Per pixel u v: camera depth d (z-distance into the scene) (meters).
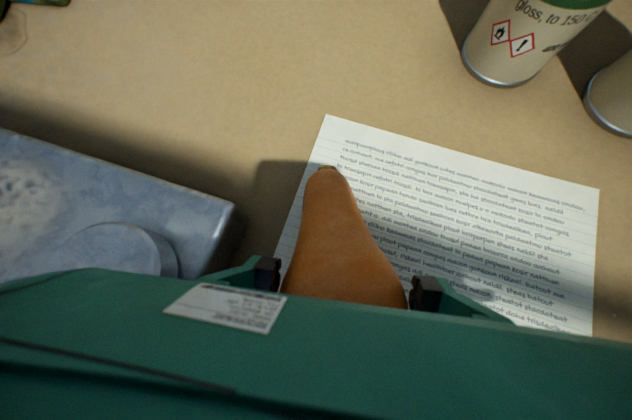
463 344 0.065
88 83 0.215
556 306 0.170
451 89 0.214
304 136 0.202
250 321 0.067
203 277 0.102
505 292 0.172
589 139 0.202
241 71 0.218
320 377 0.053
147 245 0.125
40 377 0.051
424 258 0.178
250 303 0.074
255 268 0.117
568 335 0.074
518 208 0.187
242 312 0.070
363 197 0.189
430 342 0.065
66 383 0.050
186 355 0.055
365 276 0.113
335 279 0.111
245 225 0.179
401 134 0.203
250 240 0.182
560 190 0.190
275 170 0.195
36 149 0.160
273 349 0.059
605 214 0.186
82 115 0.207
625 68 0.185
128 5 0.236
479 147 0.200
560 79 0.216
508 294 0.172
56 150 0.161
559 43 0.179
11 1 0.234
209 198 0.153
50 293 0.072
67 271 0.083
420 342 0.065
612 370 0.062
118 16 0.232
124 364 0.052
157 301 0.072
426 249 0.179
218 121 0.206
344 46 0.225
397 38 0.227
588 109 0.206
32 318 0.063
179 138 0.202
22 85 0.213
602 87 0.198
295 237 0.181
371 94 0.212
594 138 0.202
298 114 0.208
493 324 0.075
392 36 0.228
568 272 0.175
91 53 0.222
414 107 0.209
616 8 0.233
